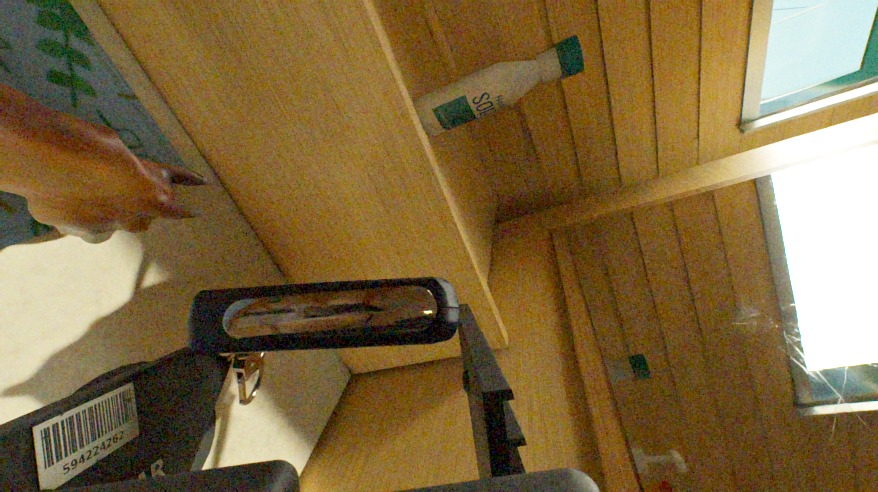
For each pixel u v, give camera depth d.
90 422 0.072
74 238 0.199
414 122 0.249
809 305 0.244
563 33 0.532
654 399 0.227
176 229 0.252
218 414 0.245
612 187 0.704
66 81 0.214
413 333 0.088
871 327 0.216
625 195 0.526
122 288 0.213
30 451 0.062
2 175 0.081
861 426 0.176
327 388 0.346
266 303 0.087
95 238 0.118
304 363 0.328
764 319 0.247
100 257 0.207
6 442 0.059
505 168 0.679
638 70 0.564
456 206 0.407
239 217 0.304
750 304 0.262
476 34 0.533
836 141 0.435
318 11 0.225
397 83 0.238
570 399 0.266
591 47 0.543
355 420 0.333
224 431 0.246
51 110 0.083
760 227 0.332
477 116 0.360
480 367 0.062
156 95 0.265
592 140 0.641
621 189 0.550
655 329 0.275
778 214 0.338
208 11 0.236
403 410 0.320
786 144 0.476
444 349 0.347
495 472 0.052
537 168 0.684
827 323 0.228
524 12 0.515
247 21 0.235
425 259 0.301
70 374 0.183
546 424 0.255
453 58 0.559
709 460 0.188
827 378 0.200
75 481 0.068
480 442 0.069
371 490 0.263
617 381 0.249
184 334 0.238
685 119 0.615
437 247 0.293
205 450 0.231
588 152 0.657
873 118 0.449
